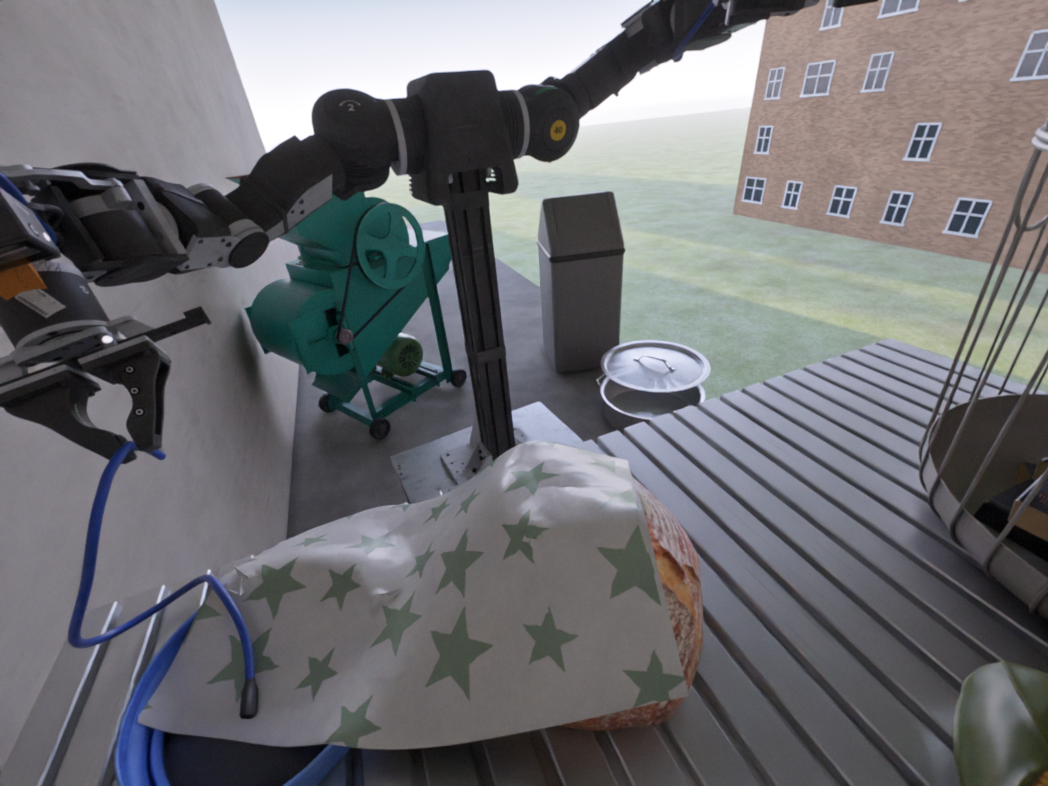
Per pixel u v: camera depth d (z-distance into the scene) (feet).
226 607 1.184
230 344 4.932
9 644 1.586
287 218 1.848
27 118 2.521
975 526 1.141
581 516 0.975
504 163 2.203
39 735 1.070
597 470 1.167
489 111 2.064
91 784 0.978
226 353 4.719
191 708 1.069
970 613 1.128
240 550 3.697
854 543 1.327
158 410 1.143
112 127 3.552
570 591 0.906
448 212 2.391
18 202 0.903
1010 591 1.114
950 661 1.040
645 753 0.942
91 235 1.238
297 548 1.376
